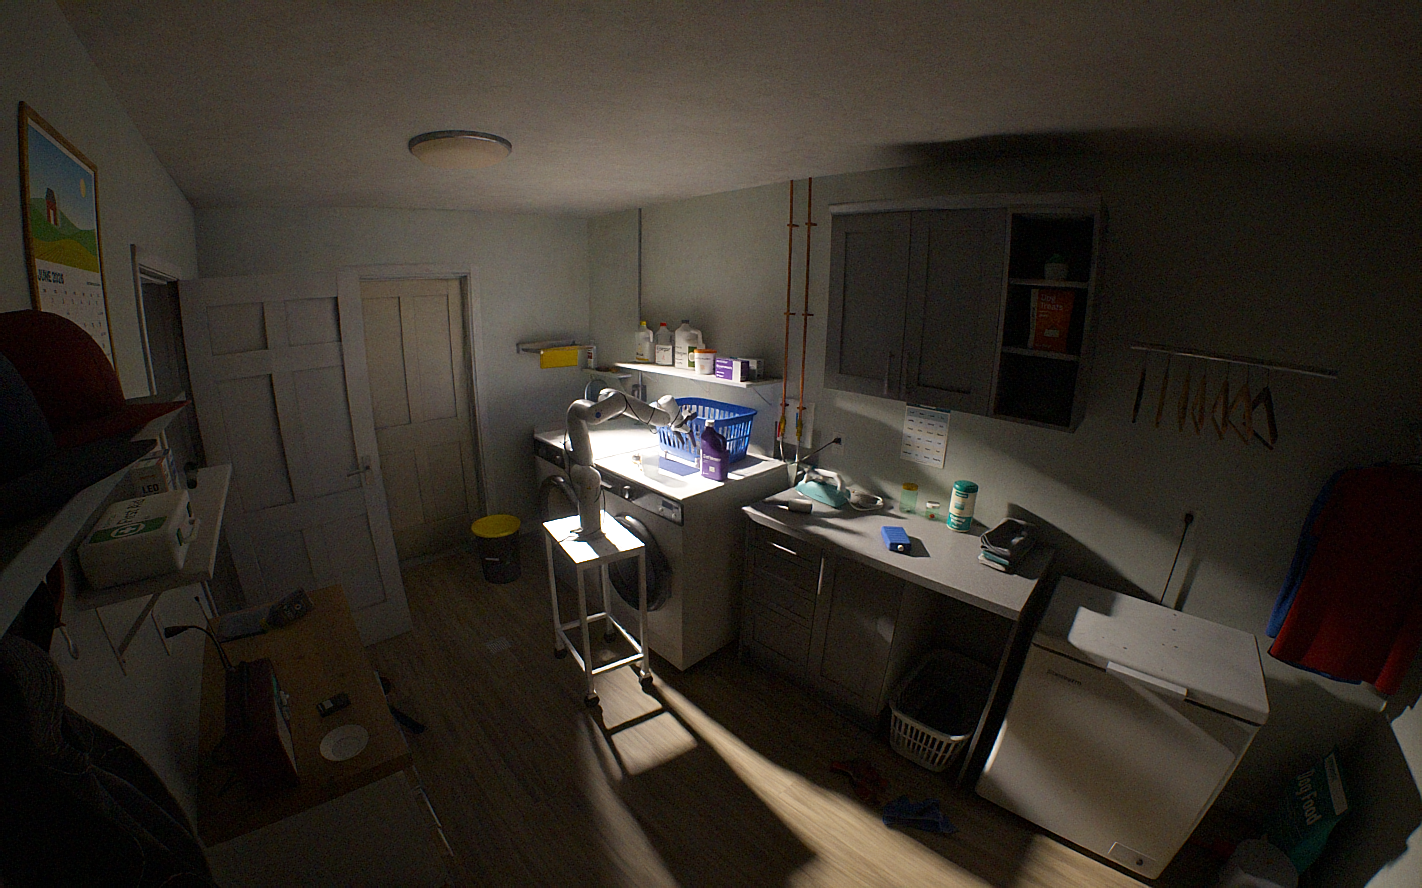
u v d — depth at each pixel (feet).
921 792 5.616
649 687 7.728
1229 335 4.185
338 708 3.288
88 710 1.483
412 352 10.498
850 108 4.634
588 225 12.408
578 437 6.767
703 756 6.387
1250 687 3.334
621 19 3.050
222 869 2.142
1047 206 4.557
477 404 11.472
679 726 6.929
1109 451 5.367
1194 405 4.353
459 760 6.017
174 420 5.582
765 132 5.589
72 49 1.790
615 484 8.275
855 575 6.352
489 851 4.776
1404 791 2.326
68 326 1.007
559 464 9.613
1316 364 3.563
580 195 9.355
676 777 6.031
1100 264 4.633
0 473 0.555
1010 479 6.359
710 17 3.033
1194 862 3.861
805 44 3.369
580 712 7.120
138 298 3.430
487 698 7.241
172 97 2.985
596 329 12.887
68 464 0.671
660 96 4.534
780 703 7.388
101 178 2.529
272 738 2.441
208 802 2.276
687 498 7.180
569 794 5.680
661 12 2.968
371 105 4.112
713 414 9.564
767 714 7.165
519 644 8.615
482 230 10.639
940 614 7.408
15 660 0.708
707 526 7.591
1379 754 2.874
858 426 7.995
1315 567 3.416
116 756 1.296
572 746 6.466
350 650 3.993
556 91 4.310
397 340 10.251
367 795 2.867
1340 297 3.283
